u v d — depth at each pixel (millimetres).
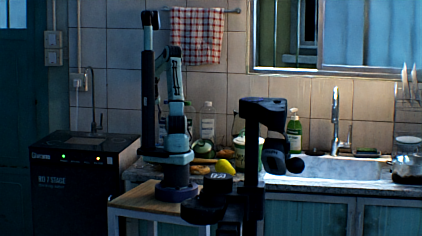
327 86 4248
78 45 4449
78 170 3997
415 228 3705
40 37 4507
